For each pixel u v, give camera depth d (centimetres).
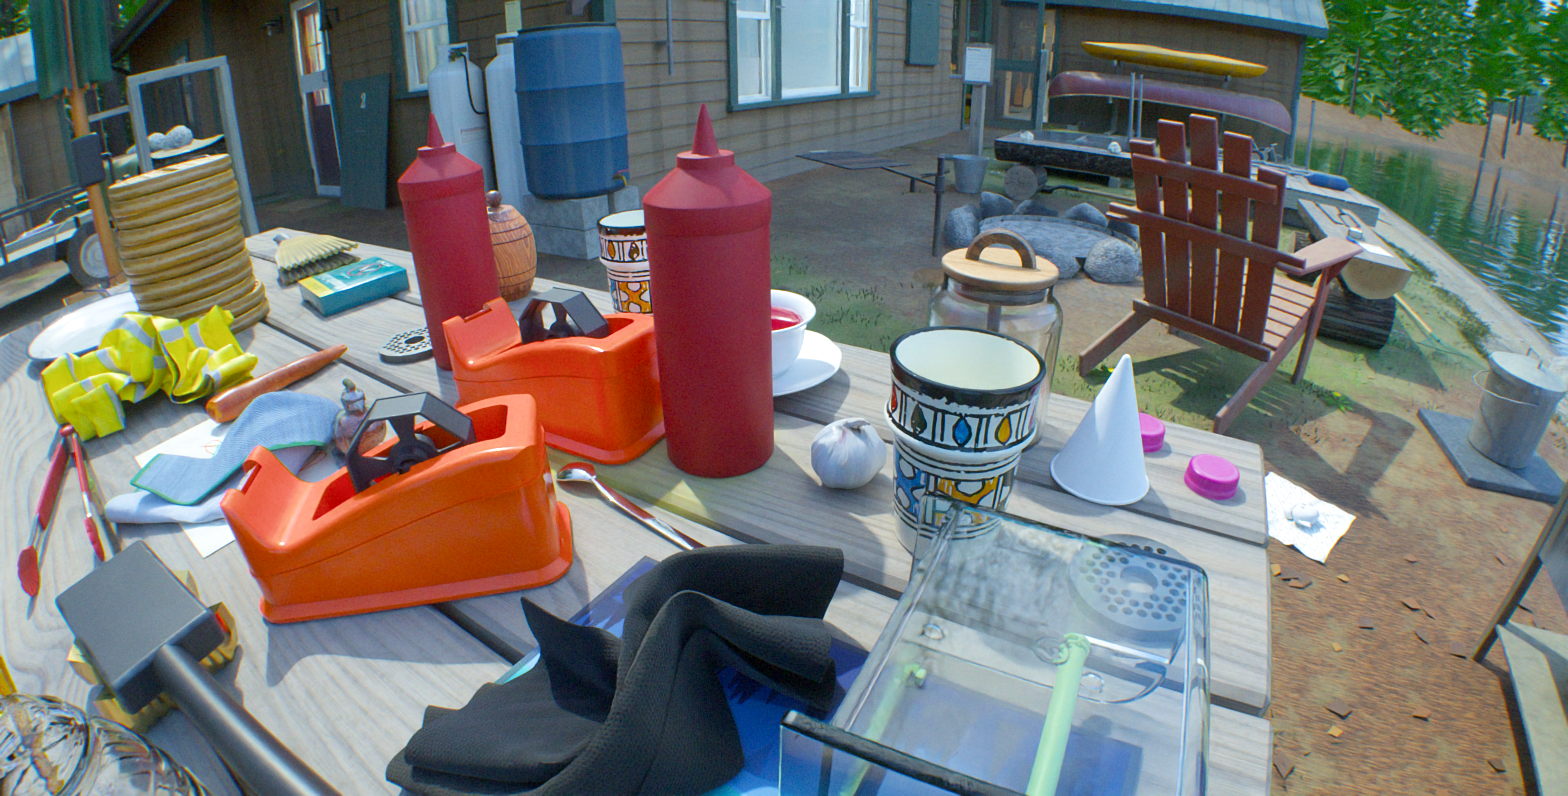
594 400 46.7
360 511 32.2
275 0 543.9
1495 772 81.8
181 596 27.5
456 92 392.3
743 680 31.5
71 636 28.5
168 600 27.0
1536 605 115.6
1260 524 41.5
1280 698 108.0
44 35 82.3
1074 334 264.0
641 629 26.9
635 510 43.1
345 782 24.8
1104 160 455.8
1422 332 281.8
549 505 37.1
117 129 1015.6
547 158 330.0
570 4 320.0
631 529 42.2
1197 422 201.6
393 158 522.6
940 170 334.9
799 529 42.5
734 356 43.3
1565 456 176.8
